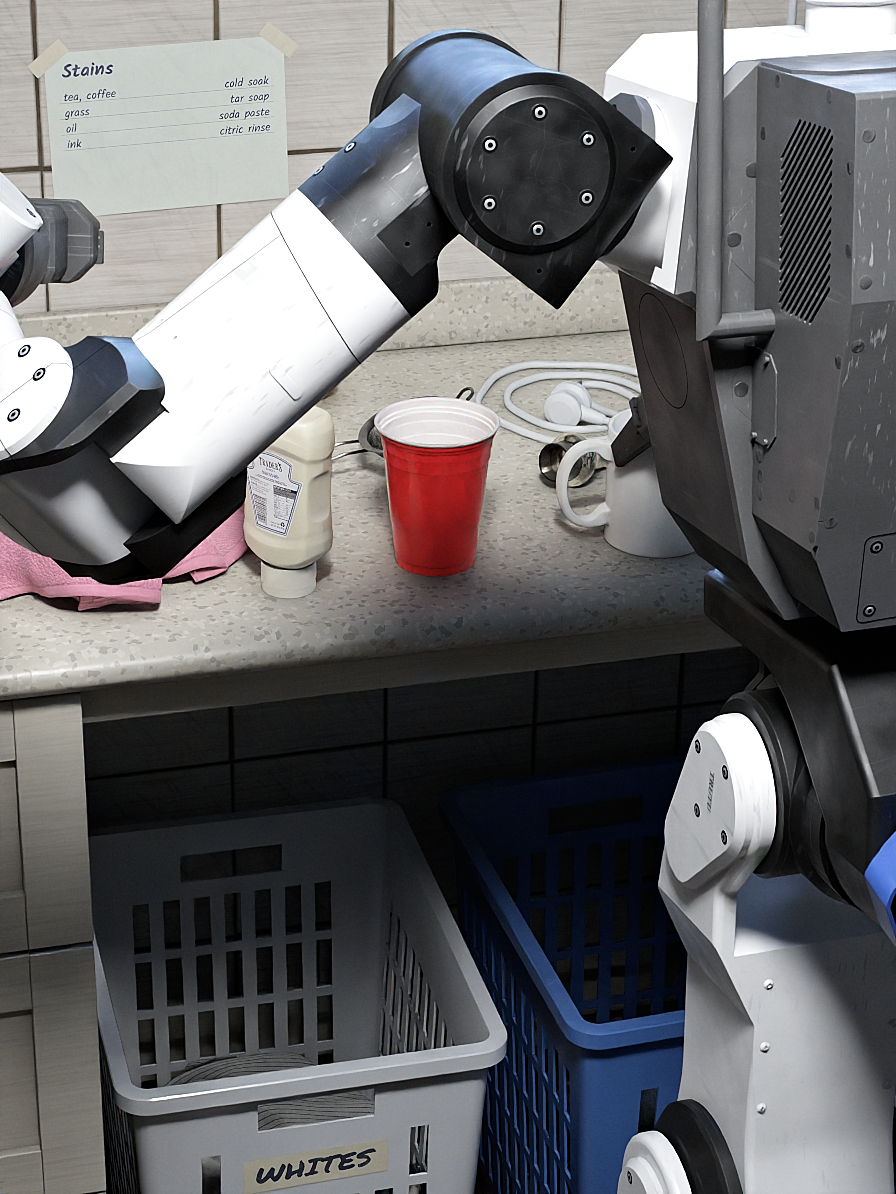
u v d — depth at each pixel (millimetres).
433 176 1306
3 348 1374
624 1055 2254
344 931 2599
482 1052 2192
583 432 2256
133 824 2507
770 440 1360
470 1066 2194
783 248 1319
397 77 1383
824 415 1295
